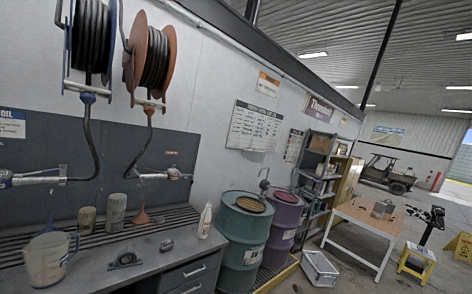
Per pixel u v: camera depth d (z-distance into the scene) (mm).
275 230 2151
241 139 2127
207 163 1930
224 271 1772
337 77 10473
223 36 1635
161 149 1539
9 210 1061
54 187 1162
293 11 5740
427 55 6518
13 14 895
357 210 3233
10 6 883
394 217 3239
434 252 3969
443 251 4114
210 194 2086
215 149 1946
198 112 1692
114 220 1194
